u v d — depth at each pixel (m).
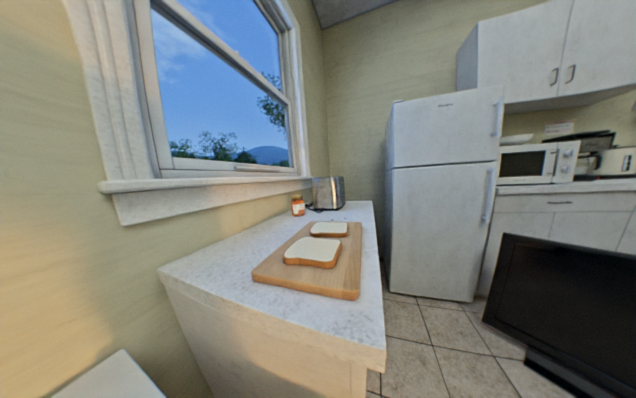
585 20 0.721
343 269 0.244
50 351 0.173
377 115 1.499
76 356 0.191
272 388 0.231
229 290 0.232
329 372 0.168
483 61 0.925
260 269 0.260
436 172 0.899
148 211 0.288
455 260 0.955
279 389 0.223
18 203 0.158
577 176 0.809
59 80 0.183
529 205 0.795
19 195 0.159
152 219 0.295
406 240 1.045
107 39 0.217
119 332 0.239
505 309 0.712
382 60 1.378
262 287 0.237
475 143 0.800
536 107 0.988
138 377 0.187
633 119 0.883
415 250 1.036
